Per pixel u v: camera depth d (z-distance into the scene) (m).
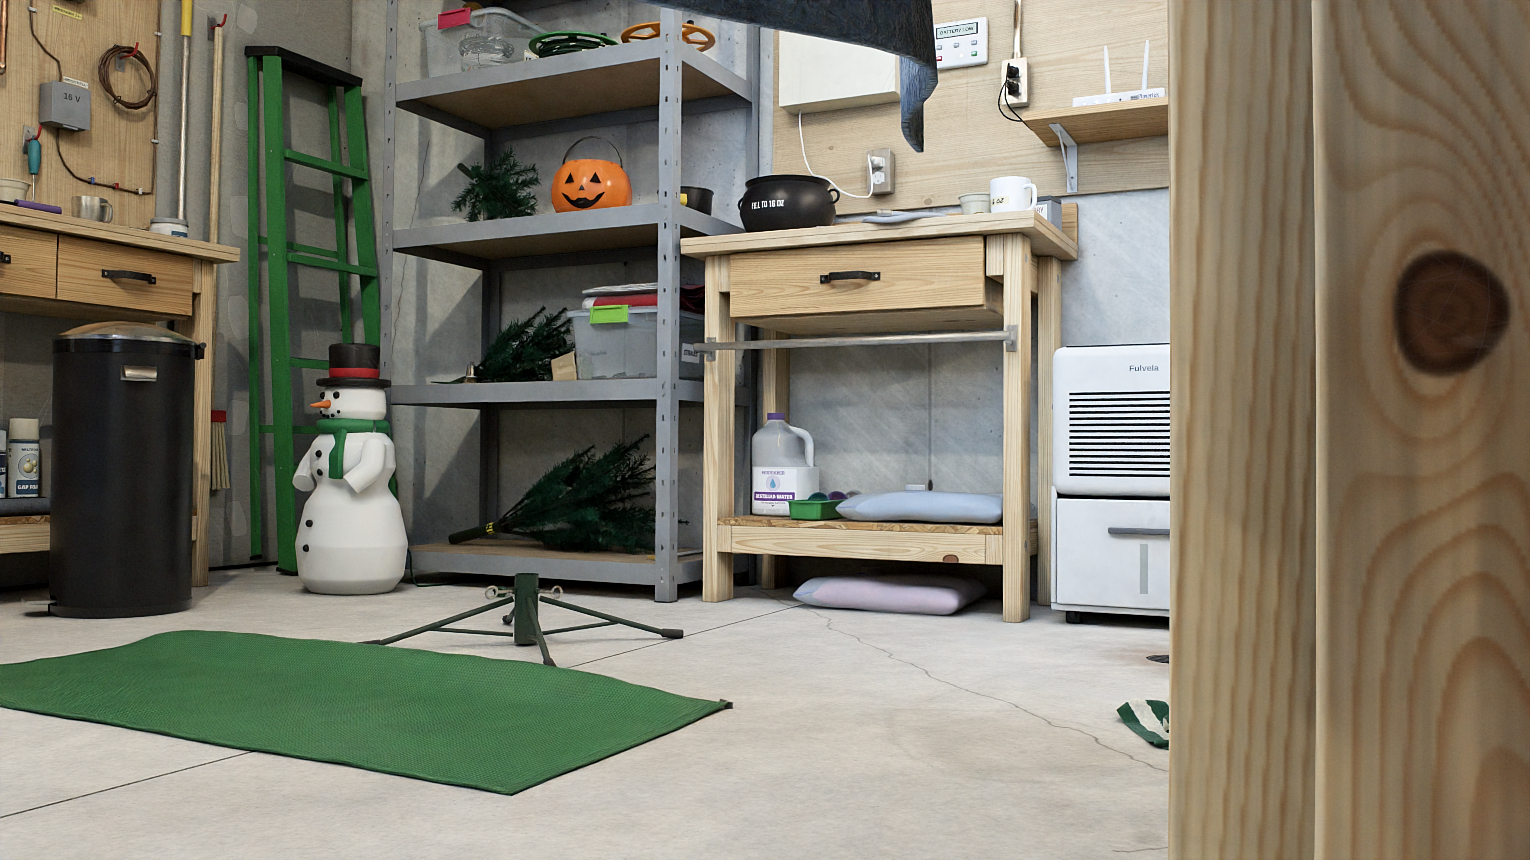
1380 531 0.261
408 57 3.805
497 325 3.603
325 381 2.916
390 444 2.961
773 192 2.872
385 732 1.443
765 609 2.691
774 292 2.736
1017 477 2.498
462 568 3.065
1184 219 0.341
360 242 3.755
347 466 2.883
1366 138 0.264
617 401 3.404
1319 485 0.268
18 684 1.706
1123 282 2.809
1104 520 2.422
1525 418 0.250
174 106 3.311
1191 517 0.339
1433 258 0.258
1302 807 0.324
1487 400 0.253
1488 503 0.252
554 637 2.256
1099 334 2.831
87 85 3.052
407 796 1.199
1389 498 0.261
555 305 3.527
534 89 3.218
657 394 2.817
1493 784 0.250
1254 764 0.330
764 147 3.235
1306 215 0.327
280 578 3.254
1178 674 0.339
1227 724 0.333
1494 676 0.251
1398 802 0.258
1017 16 2.892
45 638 2.167
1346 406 0.265
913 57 0.158
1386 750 0.260
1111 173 2.809
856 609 2.701
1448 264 0.257
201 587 3.017
